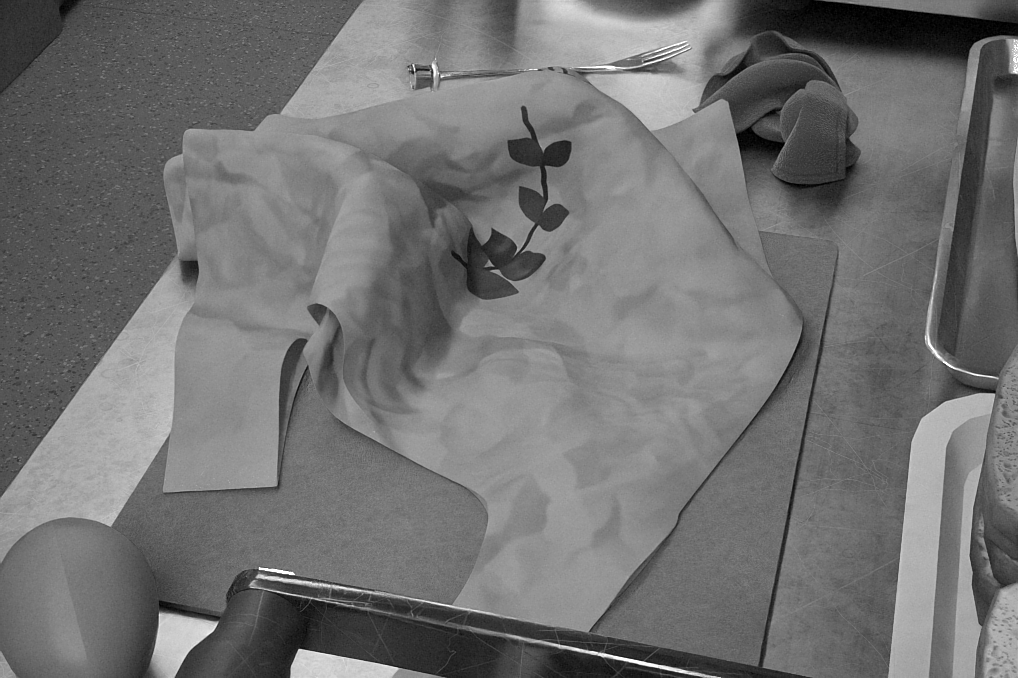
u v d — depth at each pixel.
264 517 0.719
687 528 0.714
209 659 0.435
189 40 2.959
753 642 0.665
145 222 2.521
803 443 0.761
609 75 1.019
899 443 0.761
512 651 0.449
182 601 0.682
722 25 1.069
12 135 2.713
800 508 0.728
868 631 0.674
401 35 1.059
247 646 0.439
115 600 0.619
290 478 0.738
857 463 0.751
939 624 0.656
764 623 0.672
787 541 0.713
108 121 2.747
